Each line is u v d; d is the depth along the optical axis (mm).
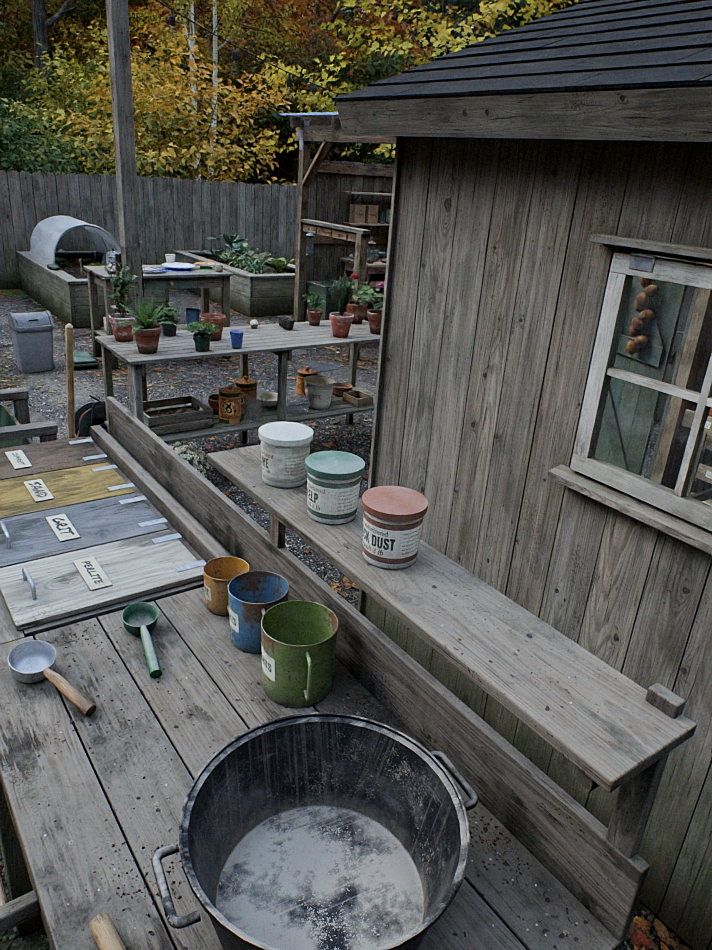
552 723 824
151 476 2277
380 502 1098
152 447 2226
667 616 1731
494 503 2152
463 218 2050
